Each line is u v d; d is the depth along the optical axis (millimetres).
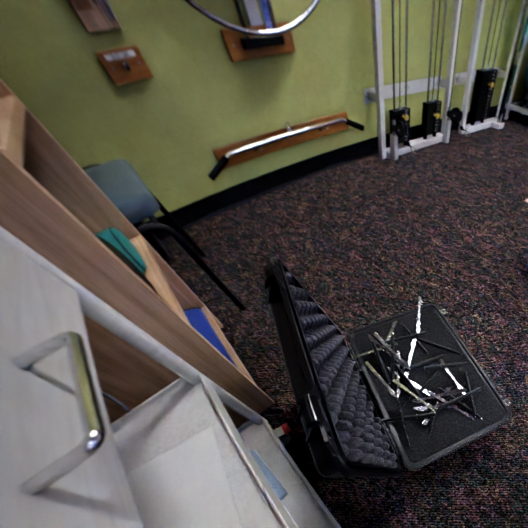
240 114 1134
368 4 1139
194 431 384
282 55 1080
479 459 732
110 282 328
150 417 393
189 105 995
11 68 652
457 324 967
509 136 2013
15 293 157
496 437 763
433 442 633
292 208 1371
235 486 347
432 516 660
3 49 622
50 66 699
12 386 118
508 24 1685
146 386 465
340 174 1581
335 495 680
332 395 409
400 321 814
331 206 1377
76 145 850
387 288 1054
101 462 140
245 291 1047
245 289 1053
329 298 1025
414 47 1419
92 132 858
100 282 320
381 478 704
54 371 149
